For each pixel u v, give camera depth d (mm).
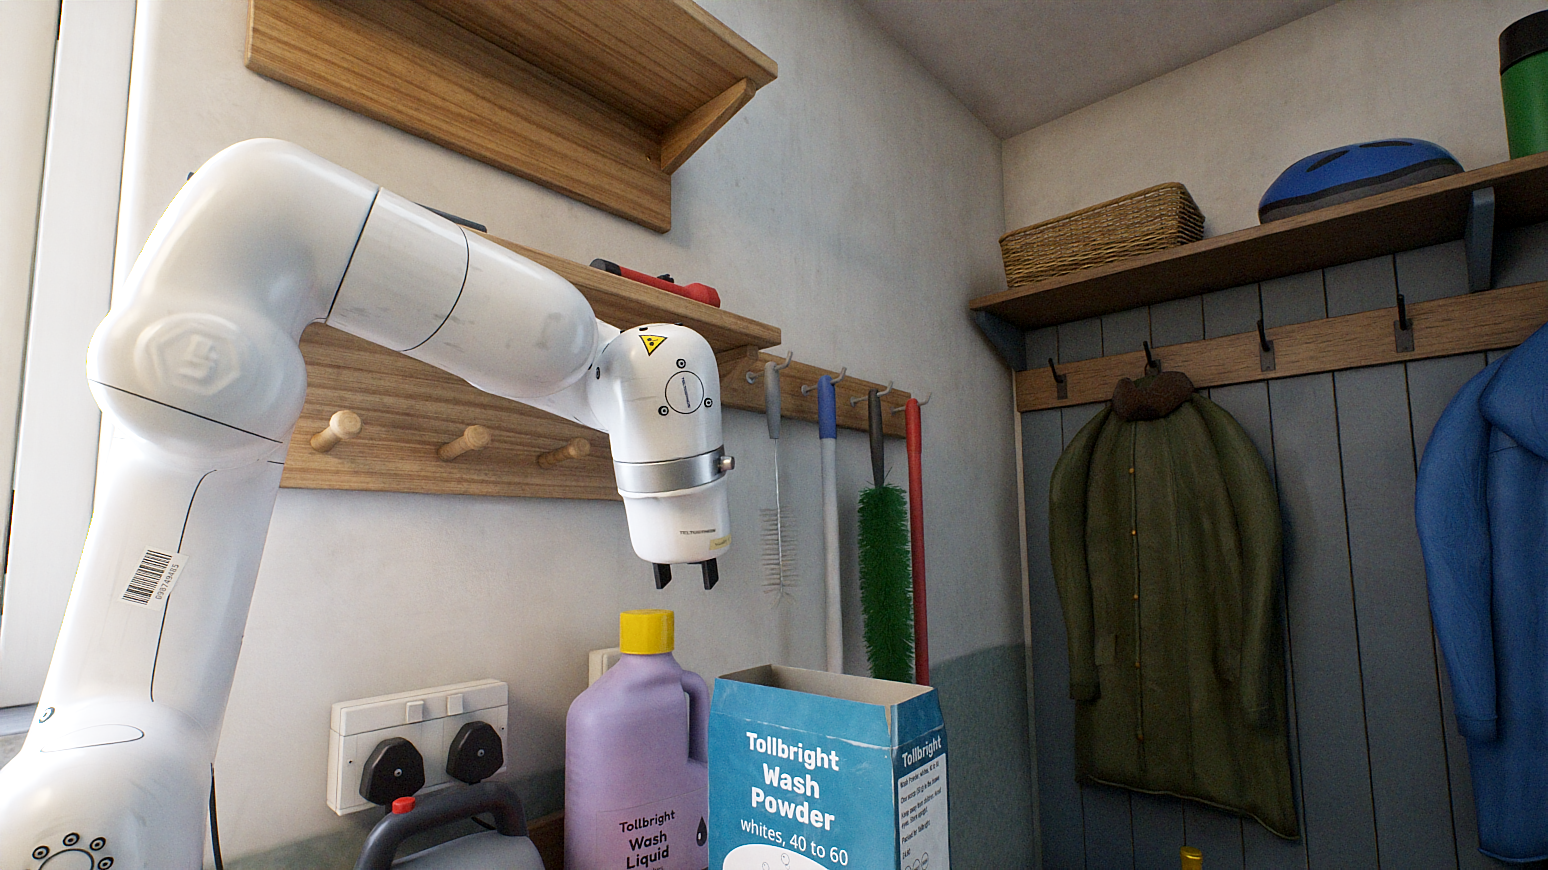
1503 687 1055
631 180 864
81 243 570
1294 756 1289
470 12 698
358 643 620
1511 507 1049
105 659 361
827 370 1130
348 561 619
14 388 552
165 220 302
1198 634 1313
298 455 581
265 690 568
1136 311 1527
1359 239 1182
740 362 772
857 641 1169
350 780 574
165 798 284
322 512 607
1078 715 1511
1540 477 1043
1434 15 1235
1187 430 1366
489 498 719
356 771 578
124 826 267
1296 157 1360
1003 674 1565
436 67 693
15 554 530
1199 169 1475
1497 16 1180
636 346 430
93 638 362
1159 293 1440
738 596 972
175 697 371
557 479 757
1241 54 1436
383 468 629
